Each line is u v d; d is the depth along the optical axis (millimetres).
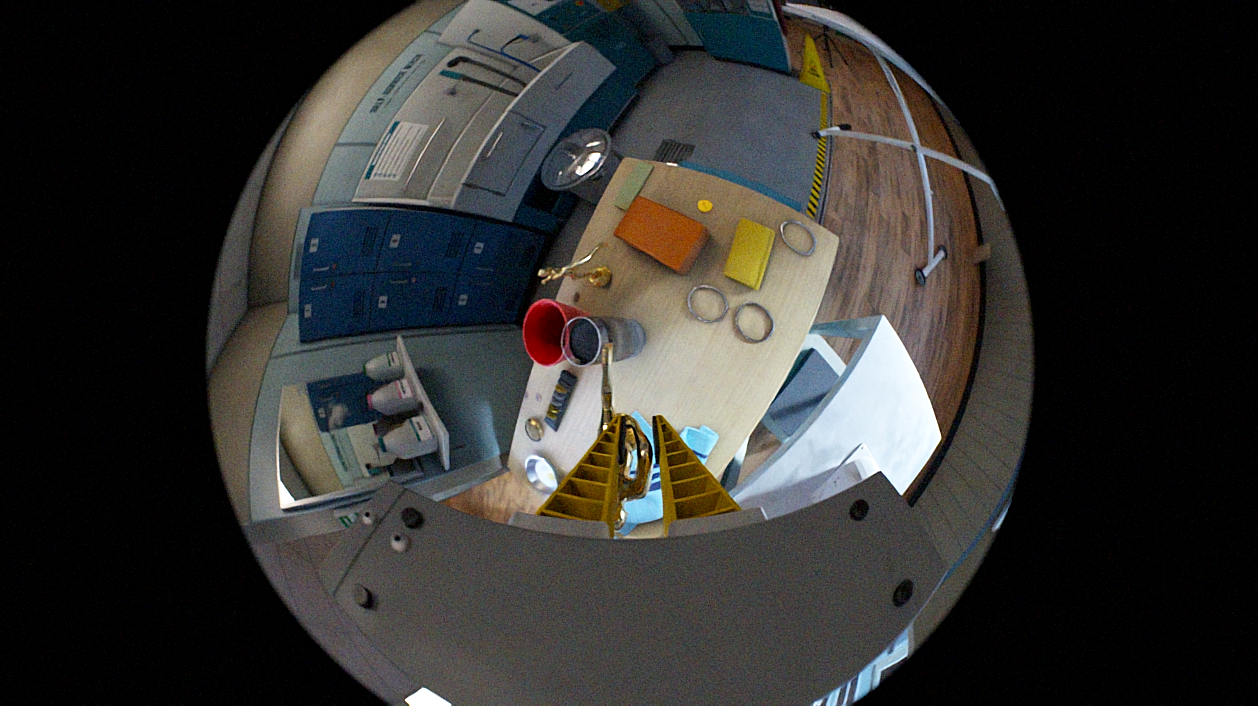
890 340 218
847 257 827
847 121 409
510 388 1121
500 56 469
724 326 387
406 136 603
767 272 342
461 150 1081
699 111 1024
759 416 371
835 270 885
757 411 373
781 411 903
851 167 609
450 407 827
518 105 703
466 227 1070
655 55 819
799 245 306
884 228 613
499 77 710
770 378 359
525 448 643
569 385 524
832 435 287
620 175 437
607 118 1168
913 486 516
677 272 413
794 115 679
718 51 548
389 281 831
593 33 402
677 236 360
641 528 498
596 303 493
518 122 802
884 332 225
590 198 1215
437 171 1079
